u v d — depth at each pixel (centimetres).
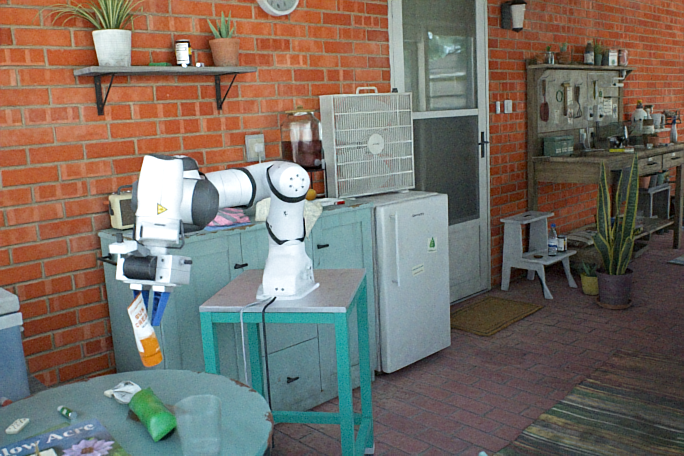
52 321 241.1
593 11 512.7
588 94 510.8
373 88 317.9
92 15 240.5
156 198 124.2
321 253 271.4
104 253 249.8
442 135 393.8
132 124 255.8
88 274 249.2
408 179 332.5
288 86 308.0
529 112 454.8
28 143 229.2
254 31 291.6
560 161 441.5
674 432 240.8
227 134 287.0
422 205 306.9
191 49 261.3
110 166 251.2
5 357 196.5
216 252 236.5
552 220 496.5
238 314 182.6
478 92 414.8
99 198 249.4
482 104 419.0
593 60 493.6
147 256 123.0
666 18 618.4
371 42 343.9
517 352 330.7
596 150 487.8
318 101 321.8
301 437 255.2
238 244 241.9
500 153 438.5
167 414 111.3
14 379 199.0
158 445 110.8
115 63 232.6
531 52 453.8
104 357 256.8
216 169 284.7
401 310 303.5
